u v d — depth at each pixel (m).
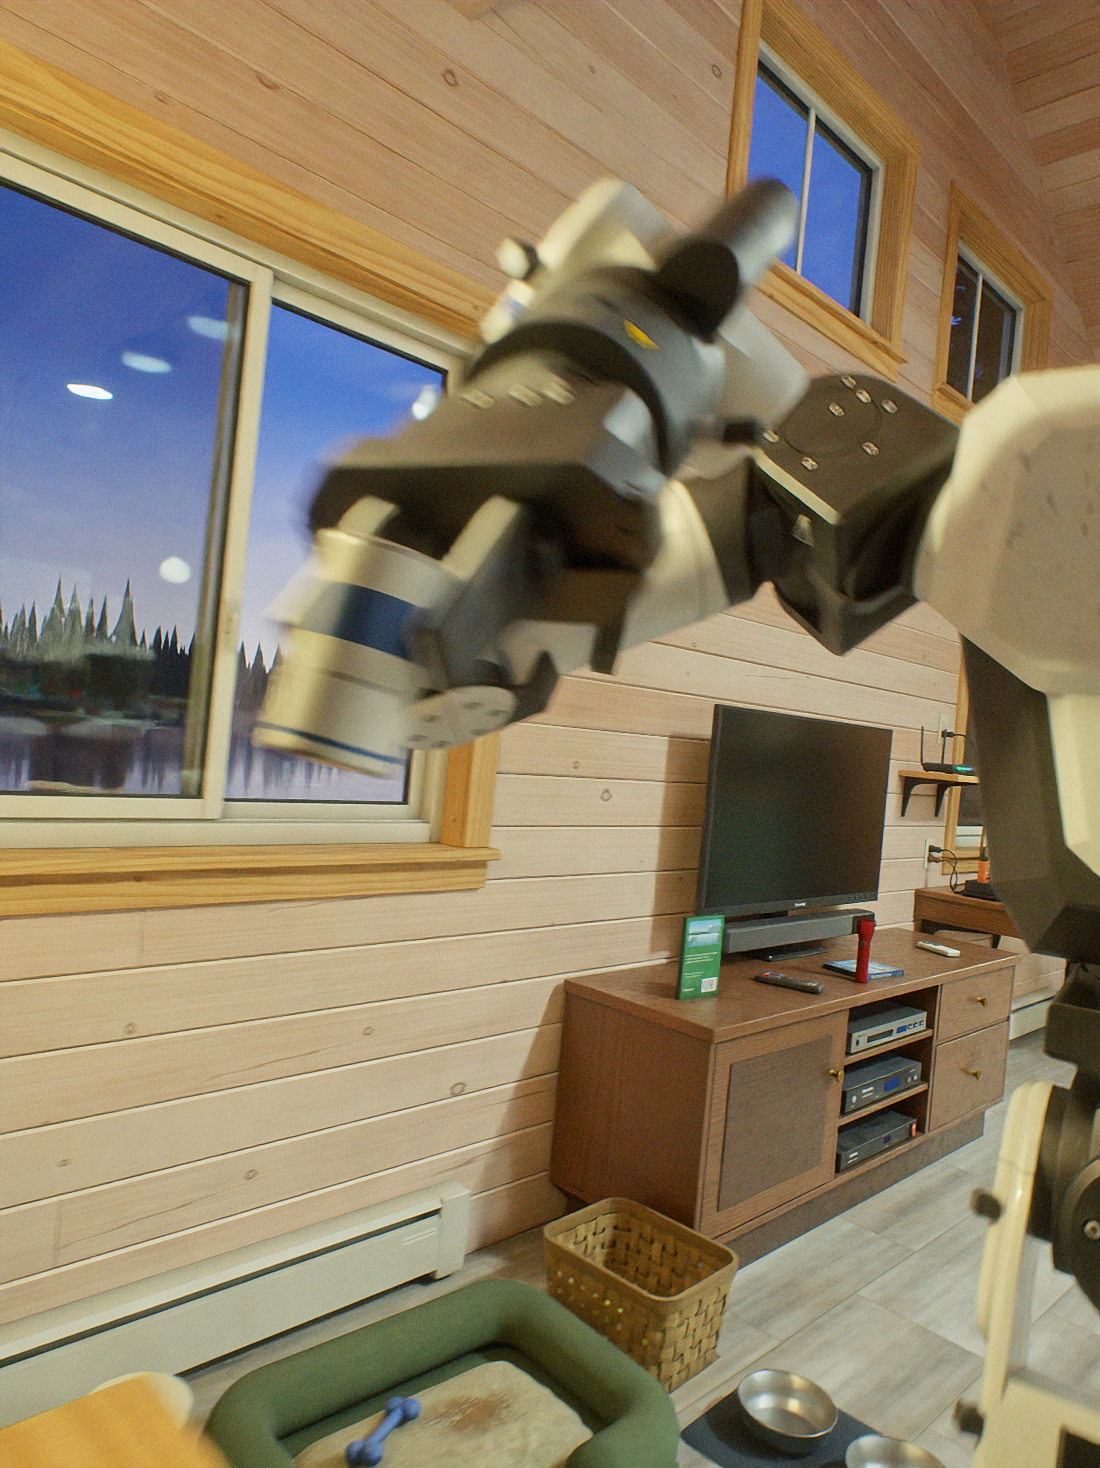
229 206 1.684
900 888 3.630
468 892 2.164
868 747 3.124
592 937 2.458
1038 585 0.468
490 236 2.093
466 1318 1.789
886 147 3.270
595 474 0.273
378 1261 1.971
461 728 0.616
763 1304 2.141
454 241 2.028
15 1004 1.530
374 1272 1.966
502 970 2.250
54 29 1.484
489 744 2.159
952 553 0.517
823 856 2.970
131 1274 1.686
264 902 1.818
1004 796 0.512
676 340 0.354
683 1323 1.808
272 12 1.723
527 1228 2.360
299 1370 1.582
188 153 1.618
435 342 2.113
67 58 1.499
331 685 0.247
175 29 1.608
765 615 2.905
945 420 0.562
